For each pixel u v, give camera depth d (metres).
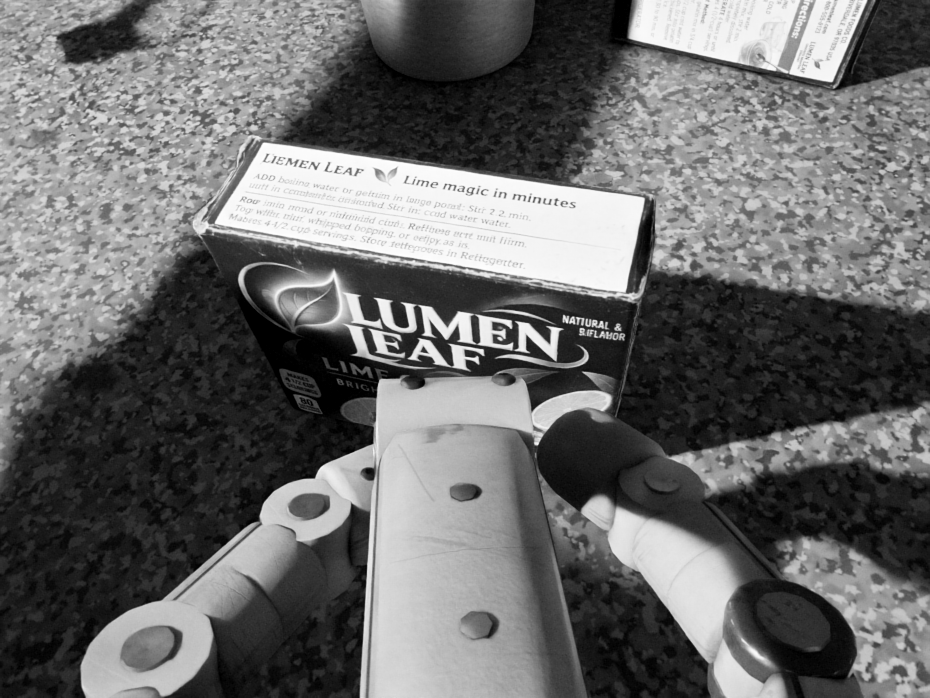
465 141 0.258
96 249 0.239
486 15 0.255
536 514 0.057
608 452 0.120
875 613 0.162
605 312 0.128
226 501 0.186
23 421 0.204
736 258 0.221
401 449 0.064
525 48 0.286
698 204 0.234
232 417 0.200
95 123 0.276
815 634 0.089
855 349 0.200
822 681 0.084
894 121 0.250
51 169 0.263
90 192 0.255
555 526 0.177
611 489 0.117
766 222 0.228
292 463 0.191
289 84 0.283
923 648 0.158
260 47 0.297
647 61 0.277
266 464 0.192
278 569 0.099
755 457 0.184
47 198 0.254
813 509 0.176
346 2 0.312
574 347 0.140
